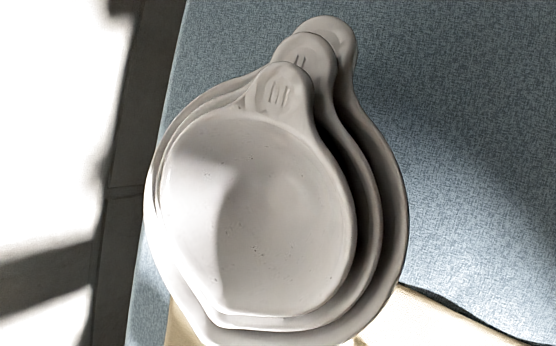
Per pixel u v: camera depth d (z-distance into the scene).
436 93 0.144
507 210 0.136
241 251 0.137
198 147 0.120
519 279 0.135
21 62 0.211
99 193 0.317
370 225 0.099
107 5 0.260
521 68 0.130
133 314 0.223
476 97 0.138
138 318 0.221
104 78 0.281
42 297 0.279
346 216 0.093
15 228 0.240
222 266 0.130
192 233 0.131
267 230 0.142
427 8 0.143
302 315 0.114
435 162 0.146
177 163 0.121
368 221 0.101
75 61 0.250
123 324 0.401
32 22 0.208
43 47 0.222
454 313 0.143
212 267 0.128
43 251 0.270
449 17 0.139
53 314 0.294
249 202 0.143
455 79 0.141
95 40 0.261
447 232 0.146
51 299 0.289
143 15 0.299
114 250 0.354
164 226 0.133
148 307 0.217
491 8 0.132
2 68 0.200
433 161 0.146
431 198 0.147
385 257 0.107
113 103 0.302
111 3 0.263
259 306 0.115
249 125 0.110
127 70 0.305
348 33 0.106
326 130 0.103
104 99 0.288
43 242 0.268
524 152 0.132
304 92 0.092
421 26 0.144
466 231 0.142
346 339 0.104
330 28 0.108
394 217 0.103
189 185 0.129
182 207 0.129
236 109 0.102
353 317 0.108
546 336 0.130
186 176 0.126
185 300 0.132
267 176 0.139
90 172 0.297
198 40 0.189
